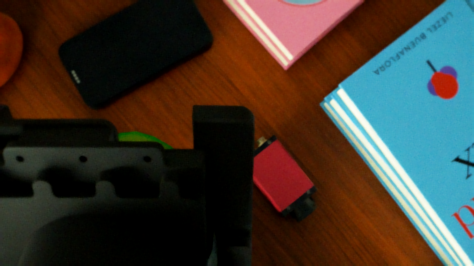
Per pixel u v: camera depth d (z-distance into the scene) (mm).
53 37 566
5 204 178
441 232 543
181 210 180
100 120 180
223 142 190
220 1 574
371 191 600
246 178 201
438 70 501
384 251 606
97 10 567
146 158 175
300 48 530
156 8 557
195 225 185
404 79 500
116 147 170
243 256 218
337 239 602
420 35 498
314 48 584
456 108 505
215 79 580
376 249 605
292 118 588
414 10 587
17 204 178
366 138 533
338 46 585
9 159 172
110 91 560
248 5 524
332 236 601
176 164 176
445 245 574
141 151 171
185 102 580
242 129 186
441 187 510
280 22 527
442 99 504
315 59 585
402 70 499
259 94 584
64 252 169
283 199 566
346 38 585
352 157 596
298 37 529
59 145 170
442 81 502
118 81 560
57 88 571
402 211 604
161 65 561
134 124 579
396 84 500
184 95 580
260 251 598
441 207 512
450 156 508
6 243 190
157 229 186
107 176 173
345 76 588
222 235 219
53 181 175
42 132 177
